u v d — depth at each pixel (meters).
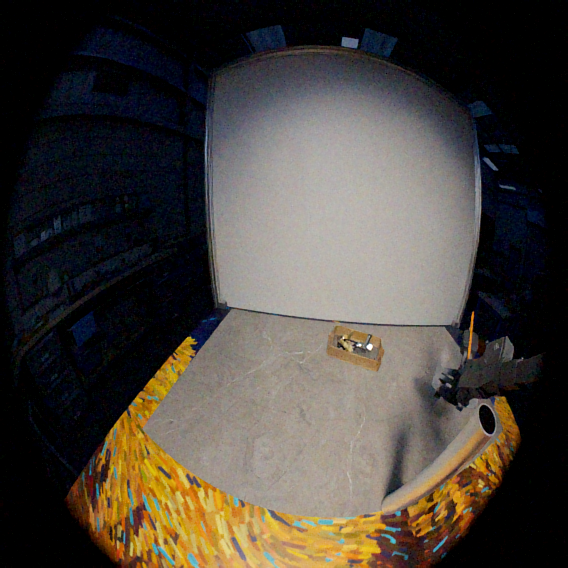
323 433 0.290
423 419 0.235
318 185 0.530
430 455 0.150
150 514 0.085
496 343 0.061
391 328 0.579
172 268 2.015
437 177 0.369
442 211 0.401
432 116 0.283
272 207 0.594
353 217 0.531
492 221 2.655
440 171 0.354
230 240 0.675
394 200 0.467
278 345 0.553
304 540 0.106
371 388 0.369
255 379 0.432
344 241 0.565
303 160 0.515
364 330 0.592
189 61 1.822
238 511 0.153
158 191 2.172
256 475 0.218
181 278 2.567
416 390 0.315
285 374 0.447
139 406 0.287
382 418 0.286
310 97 0.427
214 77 0.443
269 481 0.209
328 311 0.662
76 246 0.845
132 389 1.090
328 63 0.352
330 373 0.438
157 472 0.170
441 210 0.402
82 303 0.709
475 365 0.100
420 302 0.537
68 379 0.432
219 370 0.451
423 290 0.519
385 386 0.362
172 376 0.406
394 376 0.382
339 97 0.400
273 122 0.491
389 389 0.350
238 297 0.750
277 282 0.679
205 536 0.096
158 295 1.779
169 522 0.092
